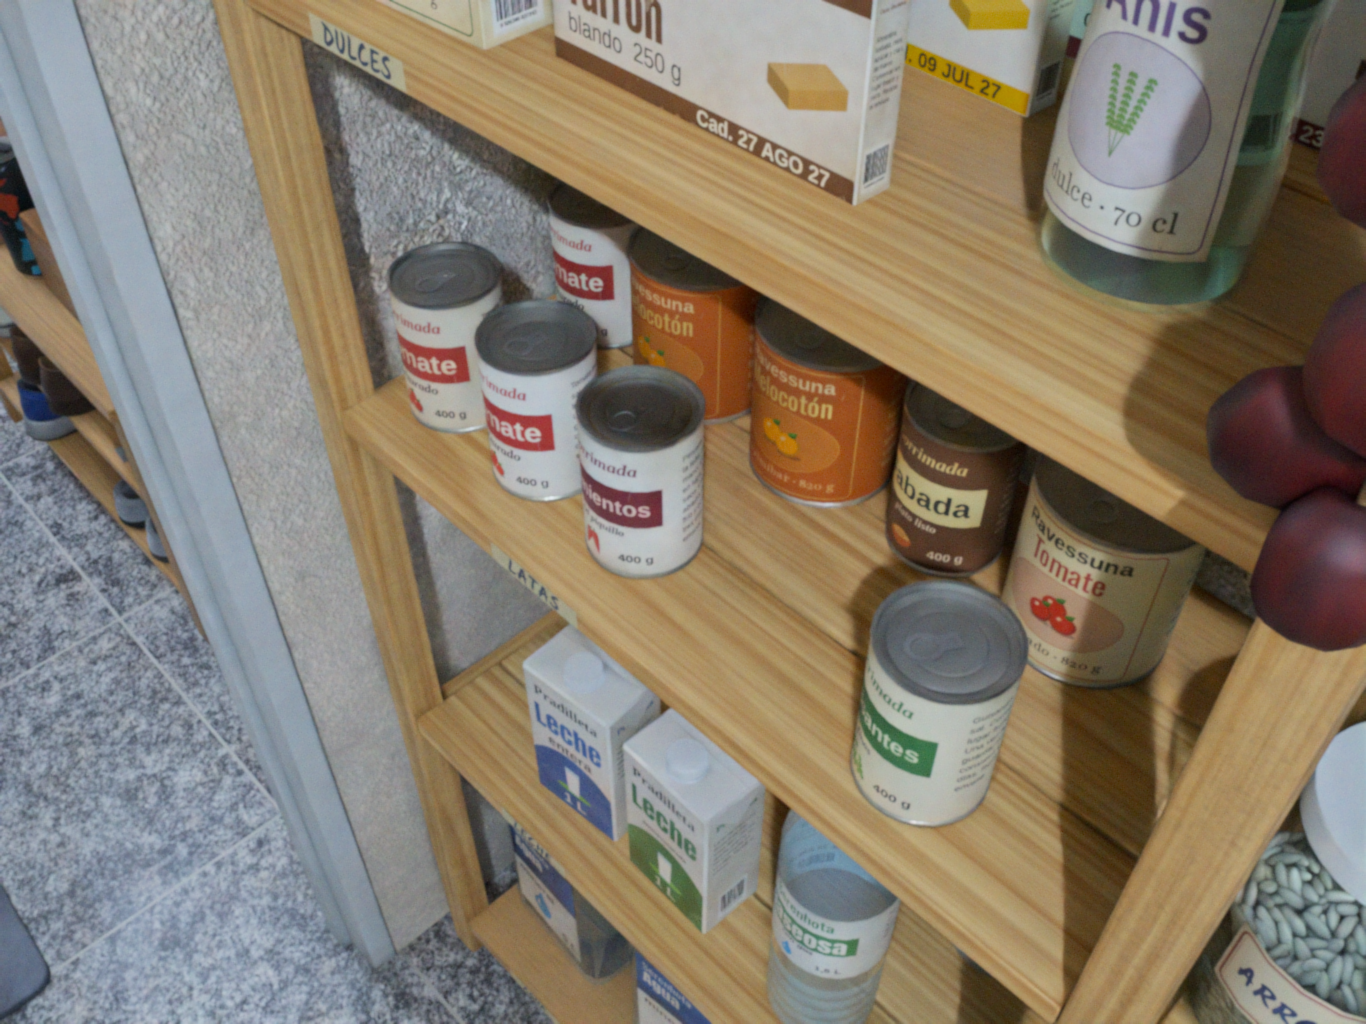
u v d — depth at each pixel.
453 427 0.887
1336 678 0.378
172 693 1.770
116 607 1.885
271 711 1.136
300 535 1.035
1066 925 0.623
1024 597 0.722
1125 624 0.689
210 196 0.820
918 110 0.562
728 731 0.708
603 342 0.957
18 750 1.698
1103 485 0.412
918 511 0.766
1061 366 0.429
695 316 0.833
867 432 0.798
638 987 1.251
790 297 0.481
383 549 1.018
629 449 0.716
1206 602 0.778
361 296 0.954
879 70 0.467
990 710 0.599
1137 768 0.690
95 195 0.764
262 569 1.029
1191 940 0.491
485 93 0.574
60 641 1.837
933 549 0.778
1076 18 0.588
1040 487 0.680
